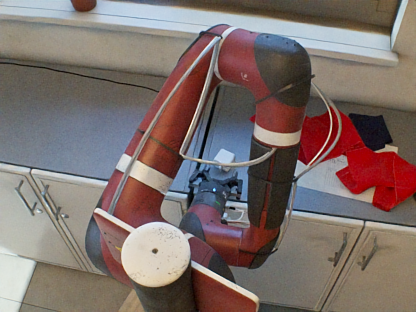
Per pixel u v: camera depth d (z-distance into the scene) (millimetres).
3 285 1911
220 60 888
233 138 1425
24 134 1407
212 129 1442
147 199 869
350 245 1375
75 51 1535
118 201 853
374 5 1325
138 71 1568
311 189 1332
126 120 1451
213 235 1023
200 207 1095
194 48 906
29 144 1386
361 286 1602
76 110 1467
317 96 1536
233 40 878
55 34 1486
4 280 1925
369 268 1481
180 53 1477
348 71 1431
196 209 1090
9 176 1371
